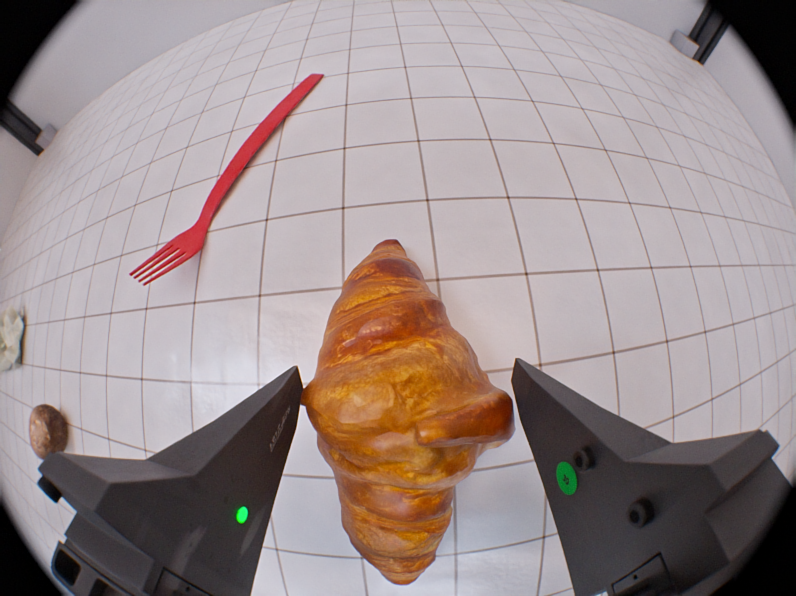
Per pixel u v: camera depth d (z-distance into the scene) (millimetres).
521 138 165
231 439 60
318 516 120
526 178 157
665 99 181
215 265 156
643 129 168
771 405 101
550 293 140
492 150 163
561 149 162
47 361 152
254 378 139
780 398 99
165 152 190
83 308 160
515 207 153
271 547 116
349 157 168
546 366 131
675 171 156
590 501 52
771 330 116
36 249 192
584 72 187
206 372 141
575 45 202
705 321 127
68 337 155
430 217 154
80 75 217
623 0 201
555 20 219
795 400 93
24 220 221
